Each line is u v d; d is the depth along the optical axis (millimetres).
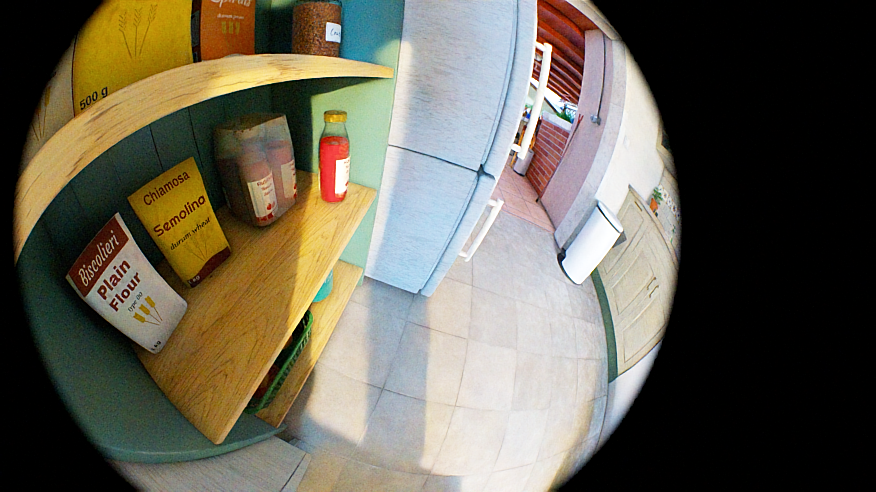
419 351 697
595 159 707
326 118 382
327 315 665
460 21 240
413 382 606
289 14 318
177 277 320
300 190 550
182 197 243
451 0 209
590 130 764
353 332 756
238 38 201
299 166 631
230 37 187
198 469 70
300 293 331
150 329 192
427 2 236
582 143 923
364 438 452
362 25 305
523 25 165
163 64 72
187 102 67
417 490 261
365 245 733
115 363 104
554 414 319
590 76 498
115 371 91
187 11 56
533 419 358
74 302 85
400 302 862
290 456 267
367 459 388
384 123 447
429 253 687
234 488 71
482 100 343
